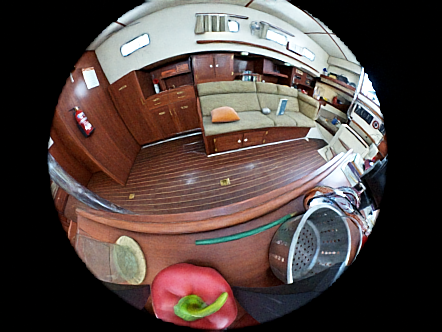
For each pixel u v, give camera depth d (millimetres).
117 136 907
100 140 605
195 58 869
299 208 108
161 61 779
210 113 1105
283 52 703
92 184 910
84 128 333
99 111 537
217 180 968
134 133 1239
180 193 886
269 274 54
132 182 982
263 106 1165
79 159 697
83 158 750
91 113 419
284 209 113
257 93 1147
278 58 836
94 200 182
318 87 1193
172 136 1557
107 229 81
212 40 613
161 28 339
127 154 1106
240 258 78
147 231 81
